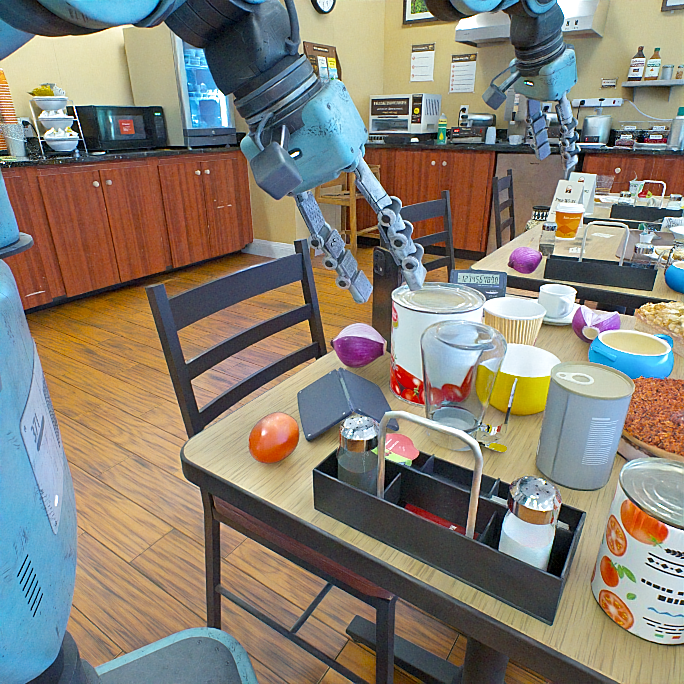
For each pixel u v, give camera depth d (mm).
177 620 1182
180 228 3660
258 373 1005
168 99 3554
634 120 3644
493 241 3904
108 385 2236
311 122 351
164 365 2413
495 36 3557
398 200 412
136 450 1793
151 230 3464
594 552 430
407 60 4411
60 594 378
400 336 632
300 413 627
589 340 796
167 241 3615
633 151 3152
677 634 347
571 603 385
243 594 1245
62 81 3386
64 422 1964
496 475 524
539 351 656
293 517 472
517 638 363
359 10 4082
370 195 394
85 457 1759
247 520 844
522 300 783
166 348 814
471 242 3983
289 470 534
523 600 373
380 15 4336
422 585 403
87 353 2546
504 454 556
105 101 3654
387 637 756
